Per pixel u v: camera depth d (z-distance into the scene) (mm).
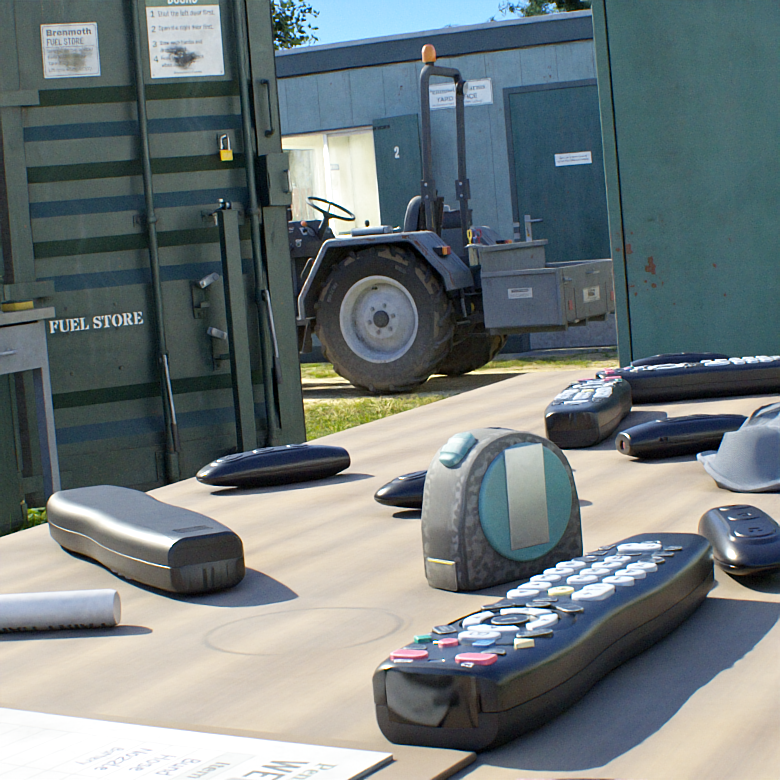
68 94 6416
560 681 549
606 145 2125
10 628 750
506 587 770
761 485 957
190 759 529
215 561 802
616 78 2107
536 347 13939
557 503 788
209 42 6642
